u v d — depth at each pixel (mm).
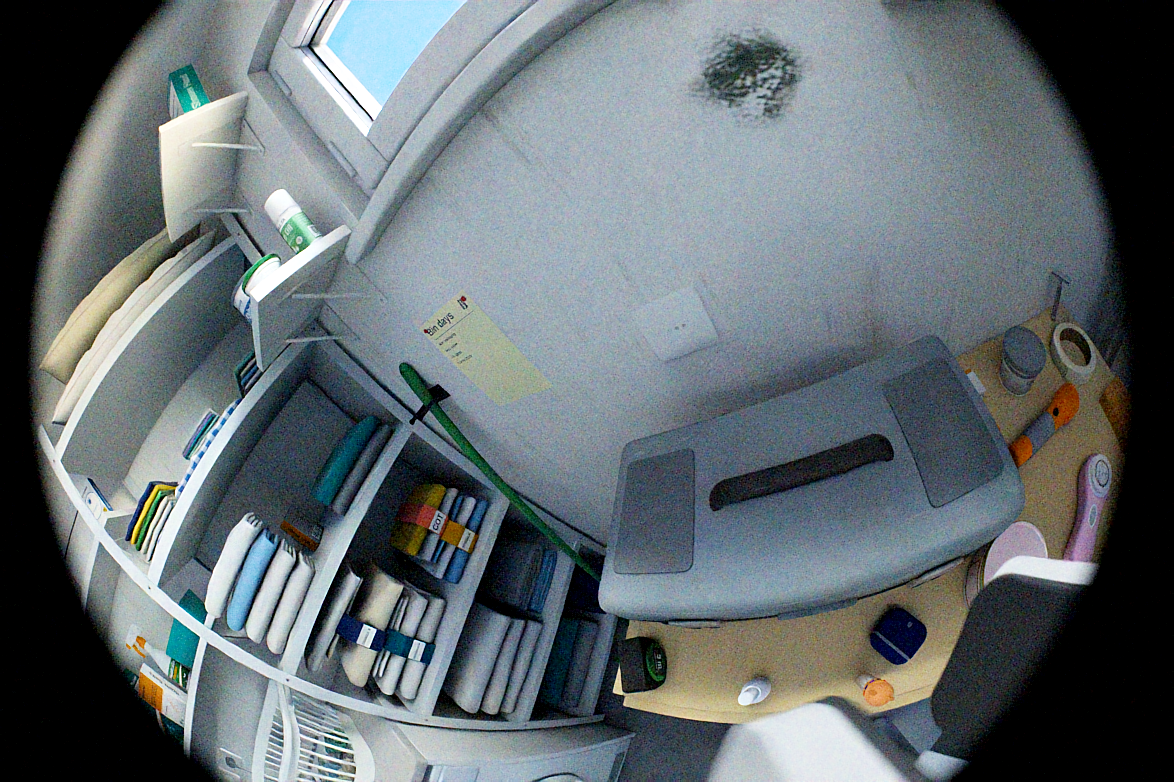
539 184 298
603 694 829
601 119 238
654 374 444
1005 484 68
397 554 817
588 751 480
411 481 1036
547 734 537
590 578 1124
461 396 610
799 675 177
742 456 267
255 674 259
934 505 114
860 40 100
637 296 366
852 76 131
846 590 132
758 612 173
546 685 733
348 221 373
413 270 415
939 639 86
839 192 214
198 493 254
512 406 586
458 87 202
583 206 305
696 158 243
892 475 155
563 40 187
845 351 329
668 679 260
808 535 177
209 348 513
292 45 168
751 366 390
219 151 229
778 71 160
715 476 271
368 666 390
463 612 608
